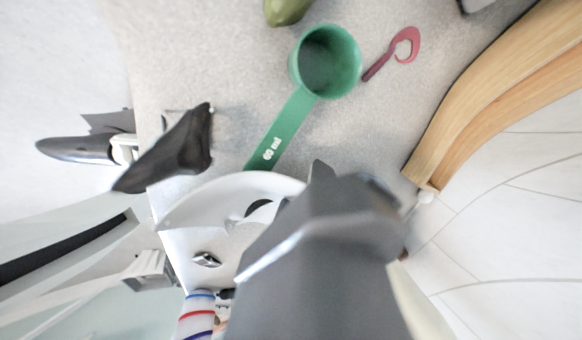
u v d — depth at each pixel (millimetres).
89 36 531
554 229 195
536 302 201
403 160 229
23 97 591
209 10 77
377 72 136
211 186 90
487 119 205
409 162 225
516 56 135
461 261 246
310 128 153
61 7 502
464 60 154
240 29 89
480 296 227
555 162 200
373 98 152
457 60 151
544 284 198
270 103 129
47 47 535
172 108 105
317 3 90
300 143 159
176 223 88
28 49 535
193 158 89
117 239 306
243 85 114
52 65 556
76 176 781
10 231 235
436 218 308
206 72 100
